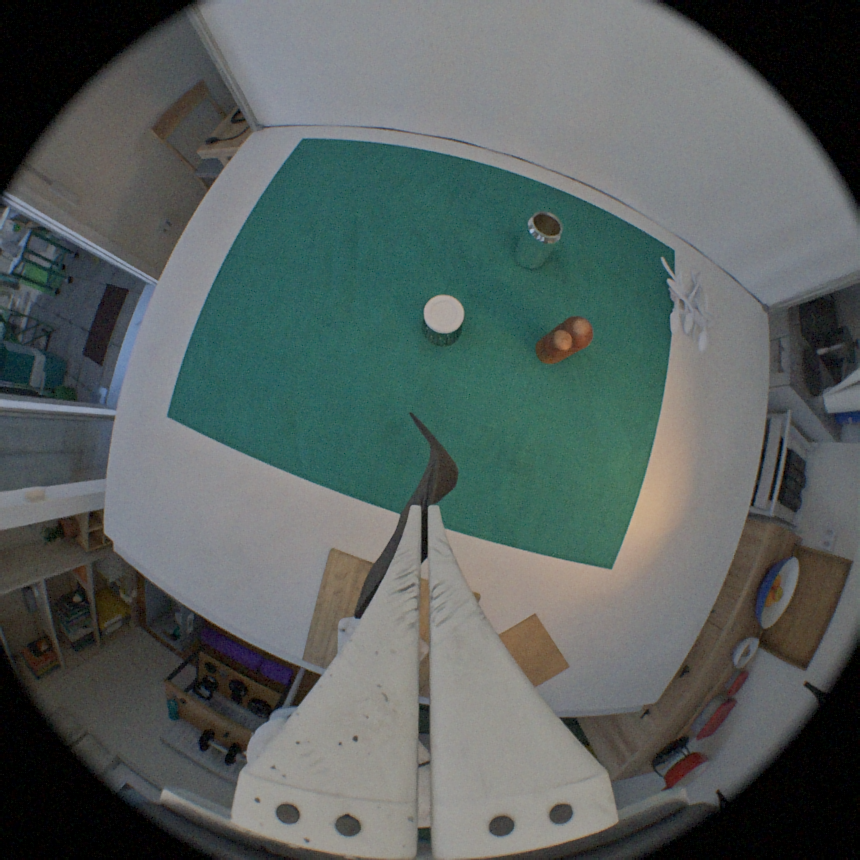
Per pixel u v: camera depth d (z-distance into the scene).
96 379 1.461
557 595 0.559
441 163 0.585
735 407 0.571
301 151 0.587
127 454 0.565
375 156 0.585
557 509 0.563
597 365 0.571
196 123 0.937
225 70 0.338
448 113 0.507
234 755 0.802
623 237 0.581
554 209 0.582
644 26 0.132
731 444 0.569
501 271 0.576
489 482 0.565
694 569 0.560
